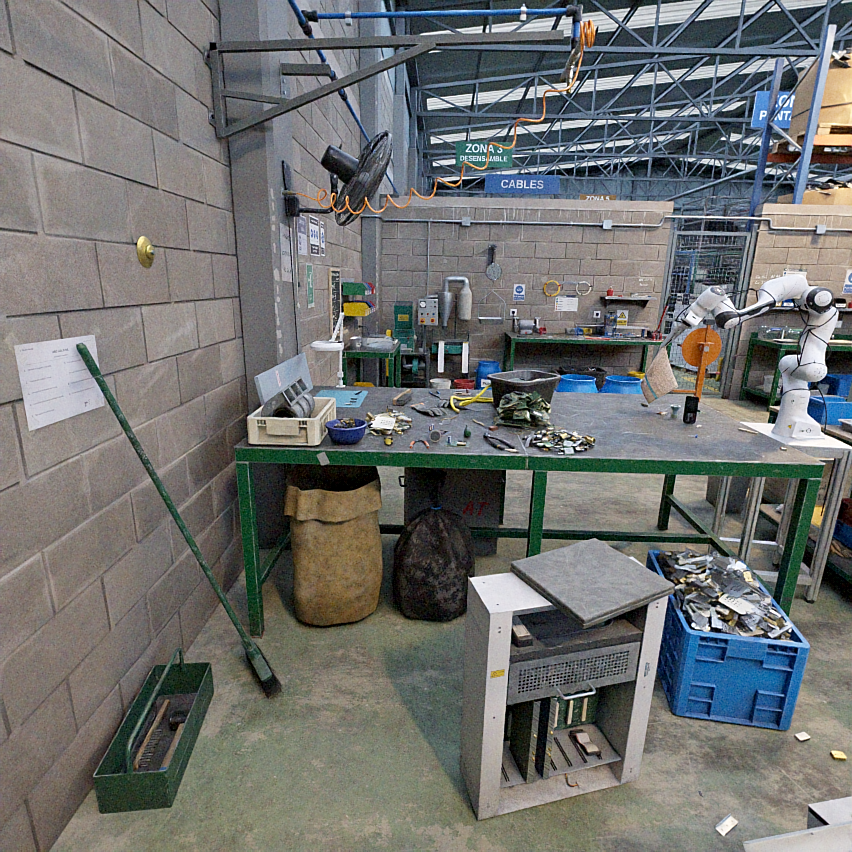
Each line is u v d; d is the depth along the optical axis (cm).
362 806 156.5
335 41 221.1
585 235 672.8
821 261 675.2
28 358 130.3
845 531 284.9
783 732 186.1
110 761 158.8
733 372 716.4
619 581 143.8
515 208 665.9
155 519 191.9
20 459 129.3
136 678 182.3
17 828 131.3
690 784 165.9
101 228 157.4
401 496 378.9
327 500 213.6
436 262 685.6
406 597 234.4
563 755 163.3
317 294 428.1
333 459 205.1
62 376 141.9
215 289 236.6
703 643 182.0
